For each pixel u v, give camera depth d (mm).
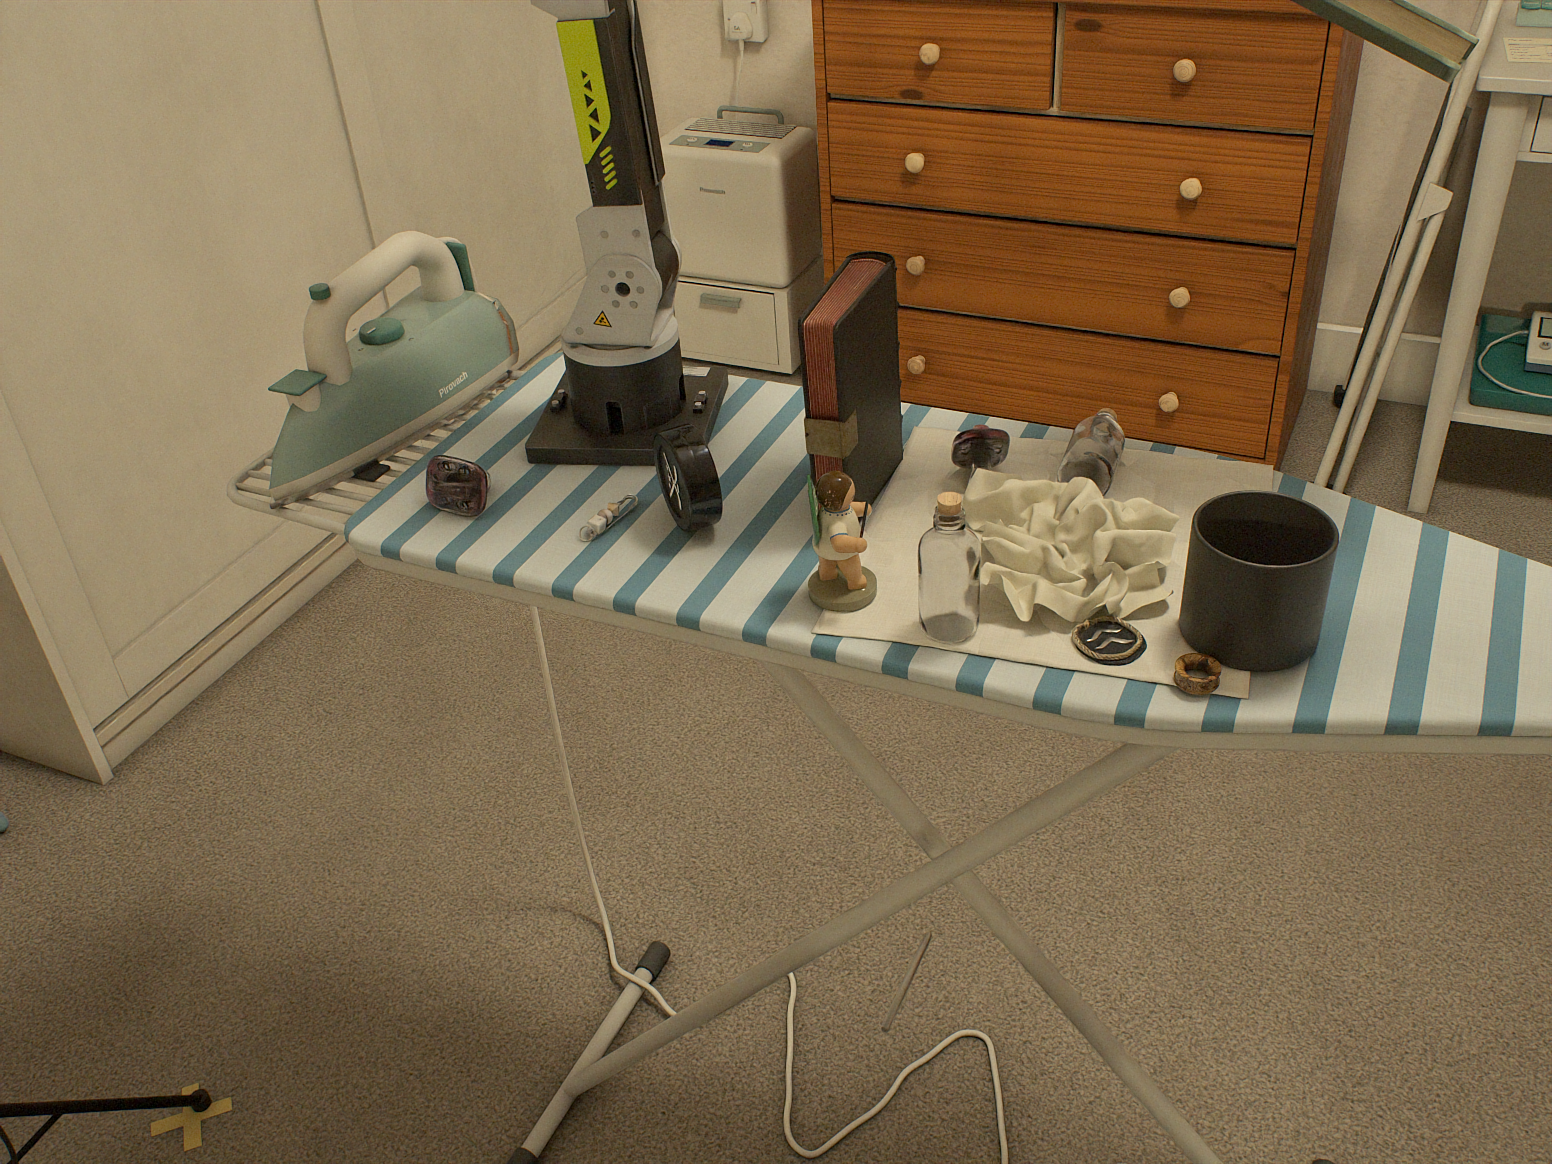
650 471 1148
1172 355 2545
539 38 2882
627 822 2046
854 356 999
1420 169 2459
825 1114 1646
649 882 1951
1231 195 2350
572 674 2325
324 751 2210
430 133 2636
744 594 1005
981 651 934
